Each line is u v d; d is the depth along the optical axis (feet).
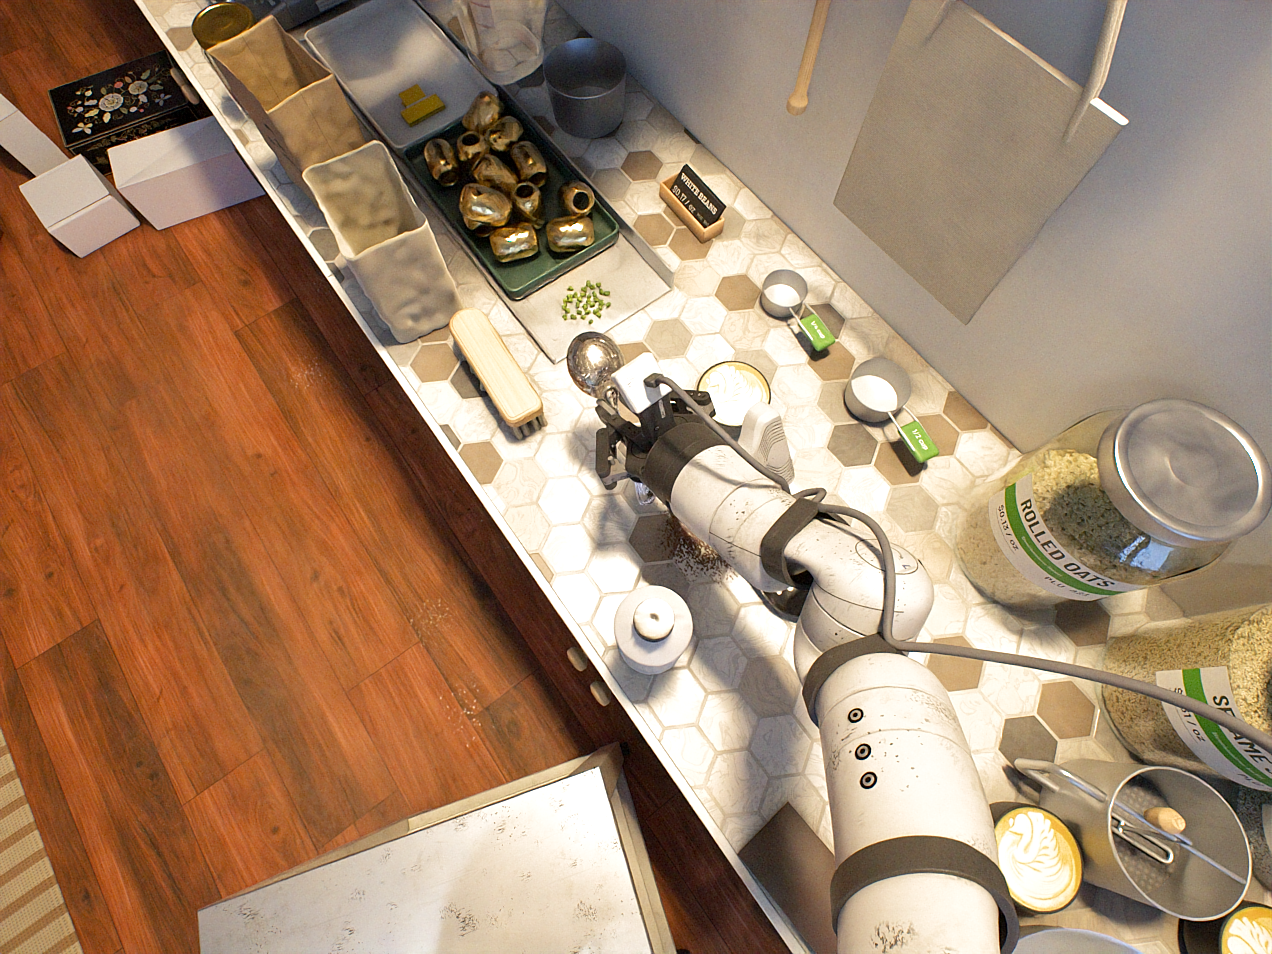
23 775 4.563
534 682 4.750
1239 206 1.525
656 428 1.804
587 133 3.125
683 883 4.300
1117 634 2.273
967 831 0.851
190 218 6.245
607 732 4.627
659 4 2.823
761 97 2.632
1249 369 1.710
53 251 6.141
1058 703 2.246
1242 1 1.324
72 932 4.225
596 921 2.174
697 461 1.683
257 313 5.883
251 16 2.840
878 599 1.240
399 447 5.411
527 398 2.469
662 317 2.805
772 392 2.674
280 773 4.552
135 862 4.370
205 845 4.401
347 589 5.000
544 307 2.814
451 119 3.182
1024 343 2.257
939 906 0.753
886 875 0.809
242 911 2.193
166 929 4.235
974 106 1.733
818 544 1.363
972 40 1.637
